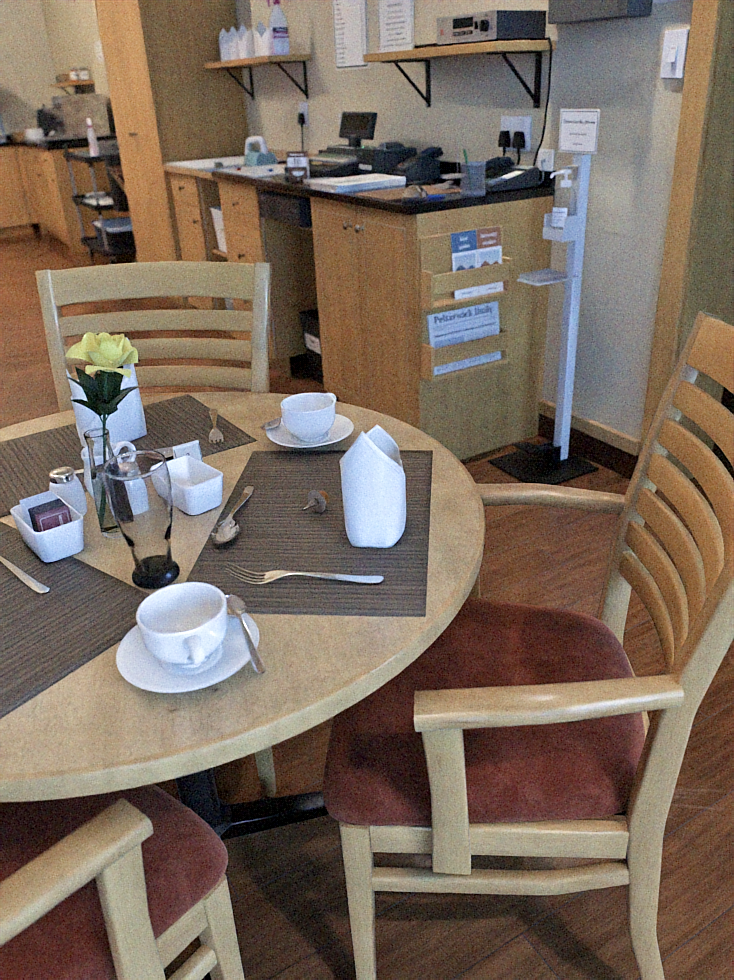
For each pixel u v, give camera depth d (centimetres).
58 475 110.5
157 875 89.5
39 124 763.0
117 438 135.8
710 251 230.6
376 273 272.3
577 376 282.3
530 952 126.7
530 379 294.4
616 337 261.3
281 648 85.4
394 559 100.1
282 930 131.9
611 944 127.2
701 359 107.8
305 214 307.2
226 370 161.0
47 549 101.2
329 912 134.5
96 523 112.1
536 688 86.9
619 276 253.0
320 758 165.6
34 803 97.8
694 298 234.9
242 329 157.6
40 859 70.4
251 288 154.9
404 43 314.0
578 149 236.7
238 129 459.0
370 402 302.1
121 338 97.5
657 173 229.9
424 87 311.5
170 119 437.8
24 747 73.9
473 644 121.9
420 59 293.3
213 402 153.1
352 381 310.3
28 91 835.0
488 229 256.7
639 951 107.8
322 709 78.4
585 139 233.3
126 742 74.0
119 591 96.3
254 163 388.6
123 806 76.4
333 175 313.5
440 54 260.3
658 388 249.8
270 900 136.9
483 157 293.1
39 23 816.5
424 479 119.6
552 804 98.9
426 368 262.6
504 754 102.2
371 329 286.0
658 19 215.6
